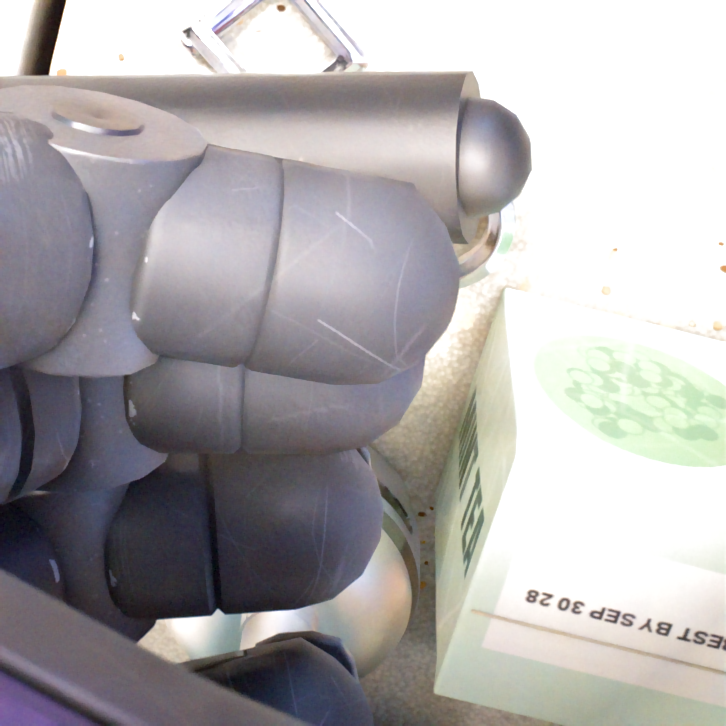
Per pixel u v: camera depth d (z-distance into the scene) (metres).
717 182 0.387
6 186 0.137
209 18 0.373
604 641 0.347
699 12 0.371
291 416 0.182
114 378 0.180
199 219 0.148
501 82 0.382
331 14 0.367
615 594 0.342
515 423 0.344
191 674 0.064
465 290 0.404
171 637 0.455
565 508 0.334
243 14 0.372
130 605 0.203
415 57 0.381
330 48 0.371
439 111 0.275
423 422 0.420
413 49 0.380
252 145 0.283
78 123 0.149
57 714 0.055
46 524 0.196
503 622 0.347
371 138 0.277
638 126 0.383
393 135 0.276
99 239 0.146
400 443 0.423
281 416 0.182
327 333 0.151
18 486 0.176
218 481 0.201
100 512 0.199
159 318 0.150
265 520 0.200
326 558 0.201
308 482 0.202
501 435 0.354
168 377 0.179
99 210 0.145
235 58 0.373
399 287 0.151
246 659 0.212
